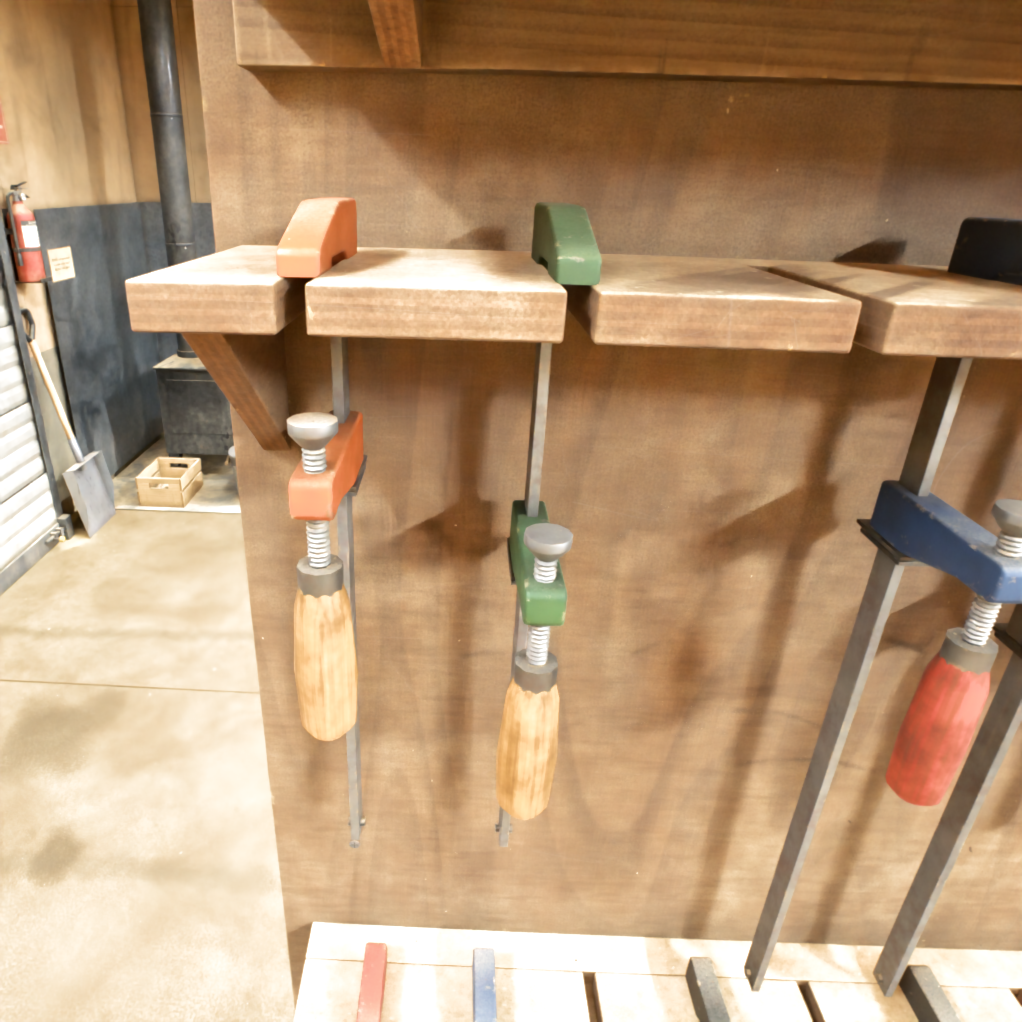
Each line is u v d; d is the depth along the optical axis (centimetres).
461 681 49.8
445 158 36.3
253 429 40.0
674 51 32.4
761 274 31.0
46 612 276.4
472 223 37.6
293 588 47.2
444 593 47.0
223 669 247.5
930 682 34.2
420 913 60.1
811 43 32.1
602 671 49.1
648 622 47.4
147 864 176.0
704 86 34.6
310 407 42.1
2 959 153.4
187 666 248.4
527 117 35.4
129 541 331.7
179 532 341.3
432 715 51.2
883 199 36.4
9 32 291.3
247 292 25.0
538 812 37.2
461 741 52.1
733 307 24.7
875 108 34.7
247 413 37.8
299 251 26.0
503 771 36.6
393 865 57.8
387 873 58.2
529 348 40.2
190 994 148.0
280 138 36.2
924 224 36.8
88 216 355.1
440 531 45.1
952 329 24.7
